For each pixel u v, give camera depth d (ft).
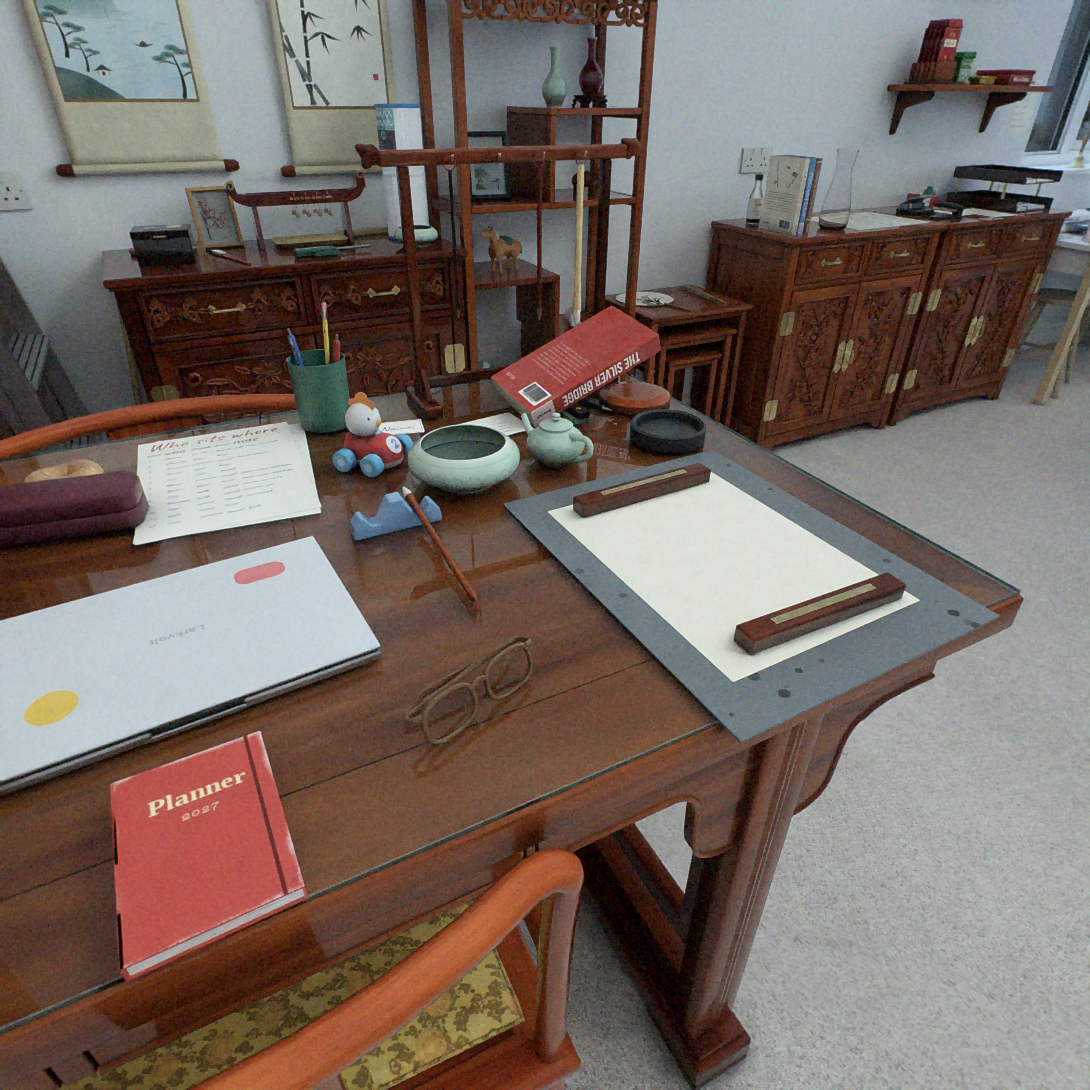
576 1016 3.773
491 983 2.486
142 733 1.825
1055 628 6.537
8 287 5.925
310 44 6.208
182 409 3.949
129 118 5.891
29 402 5.208
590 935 4.135
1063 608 6.792
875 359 9.586
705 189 8.795
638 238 7.527
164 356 5.755
